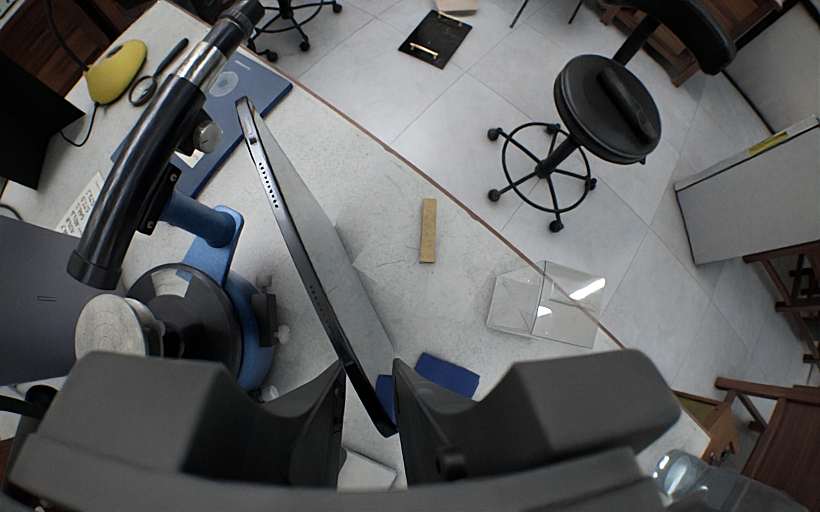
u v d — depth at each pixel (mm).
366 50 1404
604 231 1348
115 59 351
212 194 373
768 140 809
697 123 1521
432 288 375
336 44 1401
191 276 277
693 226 1327
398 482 338
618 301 1306
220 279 279
